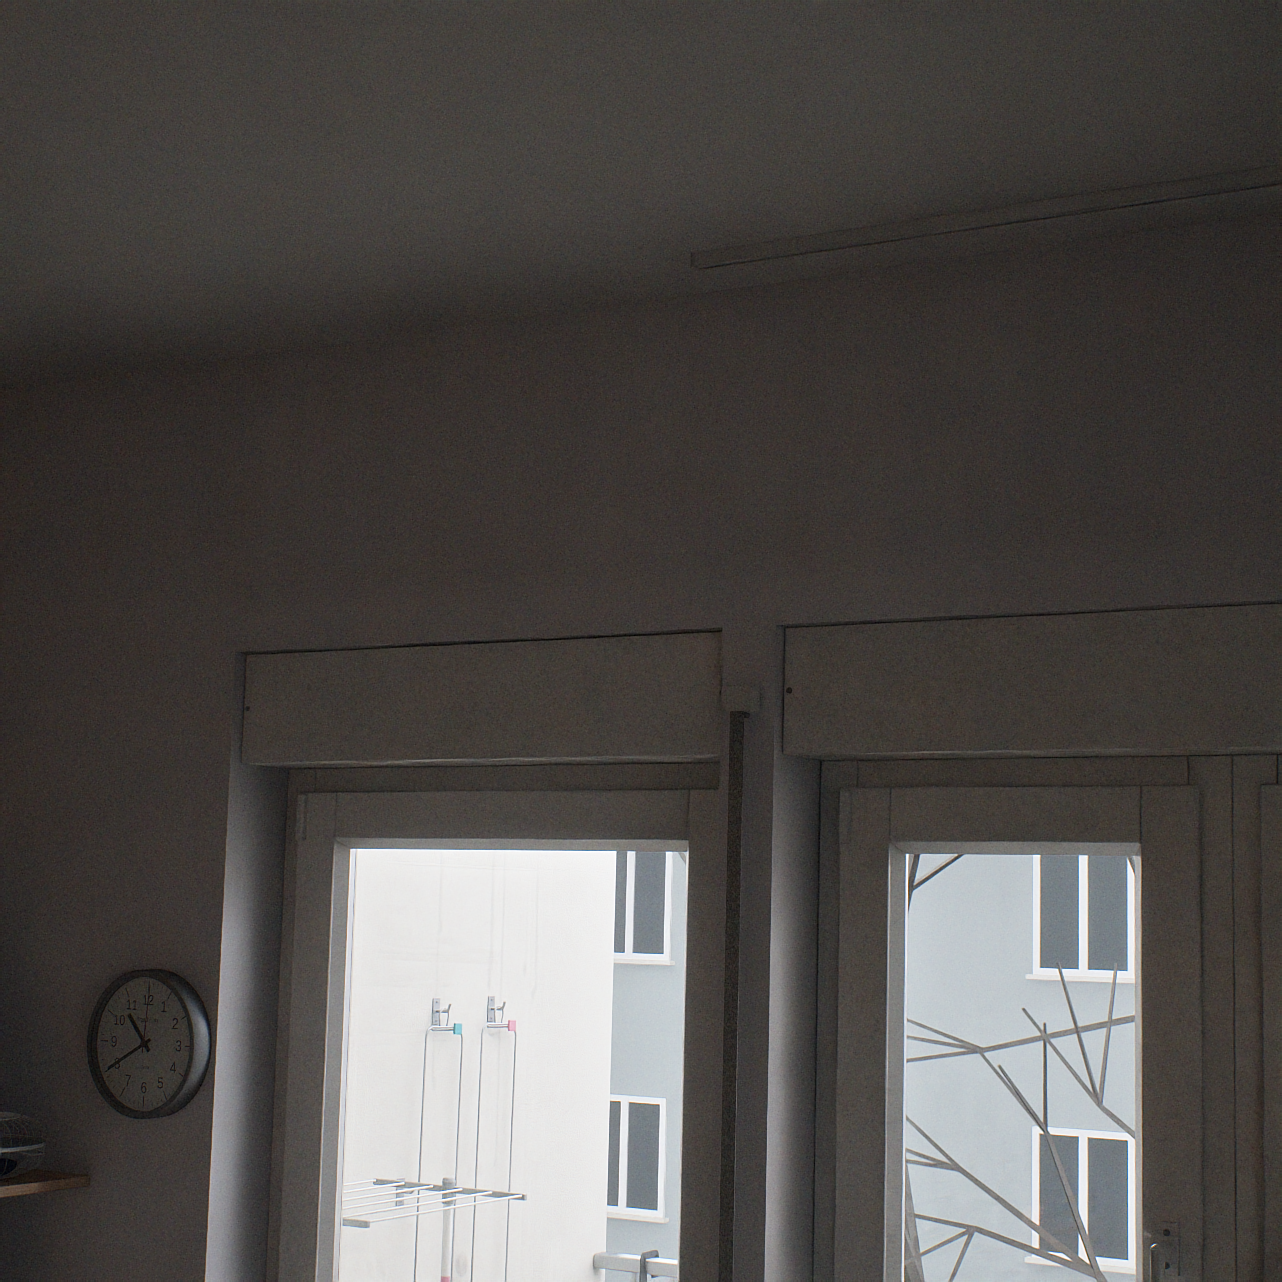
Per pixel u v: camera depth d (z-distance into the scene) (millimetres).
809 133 2656
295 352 3756
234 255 3217
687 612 3297
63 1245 3783
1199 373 2936
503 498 3496
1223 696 2893
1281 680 2856
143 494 3898
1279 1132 2894
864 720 3154
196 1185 3649
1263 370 2892
